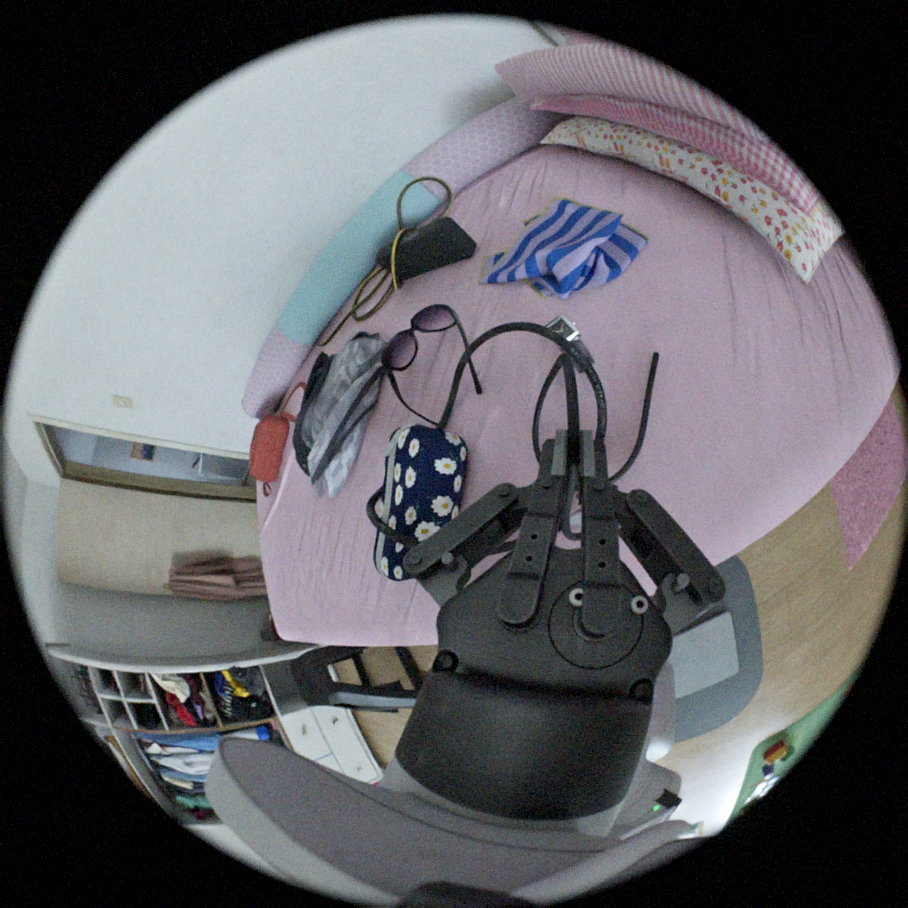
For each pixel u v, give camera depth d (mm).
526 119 237
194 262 398
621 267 228
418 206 441
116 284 234
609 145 172
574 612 76
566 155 276
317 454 444
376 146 345
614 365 242
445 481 298
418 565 105
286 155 274
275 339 653
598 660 62
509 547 261
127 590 746
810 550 274
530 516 102
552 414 280
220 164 189
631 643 62
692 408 190
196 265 410
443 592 101
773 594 337
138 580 851
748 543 146
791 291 93
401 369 421
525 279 314
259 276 567
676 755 326
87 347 271
